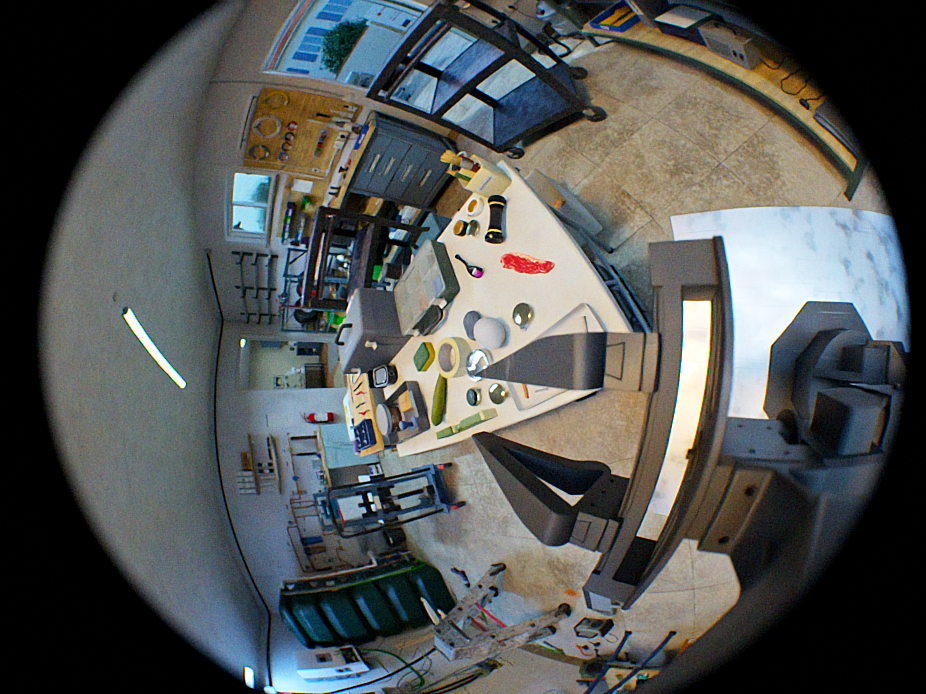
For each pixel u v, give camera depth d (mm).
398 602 1600
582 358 76
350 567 2398
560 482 113
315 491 2864
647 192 888
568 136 1181
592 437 1085
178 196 1083
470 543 1713
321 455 2880
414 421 845
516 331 539
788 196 375
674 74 569
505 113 1316
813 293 129
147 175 512
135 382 780
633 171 923
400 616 1498
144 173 467
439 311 711
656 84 679
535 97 1110
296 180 1936
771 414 170
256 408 2972
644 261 934
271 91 1003
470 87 862
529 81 1133
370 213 2134
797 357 148
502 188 565
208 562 831
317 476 2894
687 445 265
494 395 561
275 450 2844
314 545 2346
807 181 266
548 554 1148
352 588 1635
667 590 549
